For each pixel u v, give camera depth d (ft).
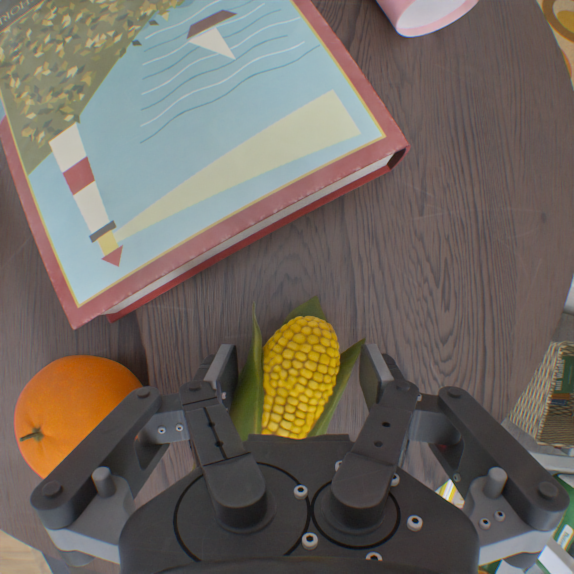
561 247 0.625
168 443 0.392
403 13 0.558
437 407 0.370
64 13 0.515
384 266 0.635
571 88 0.620
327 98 0.504
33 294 0.653
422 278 0.633
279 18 0.505
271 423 0.454
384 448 0.267
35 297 0.653
